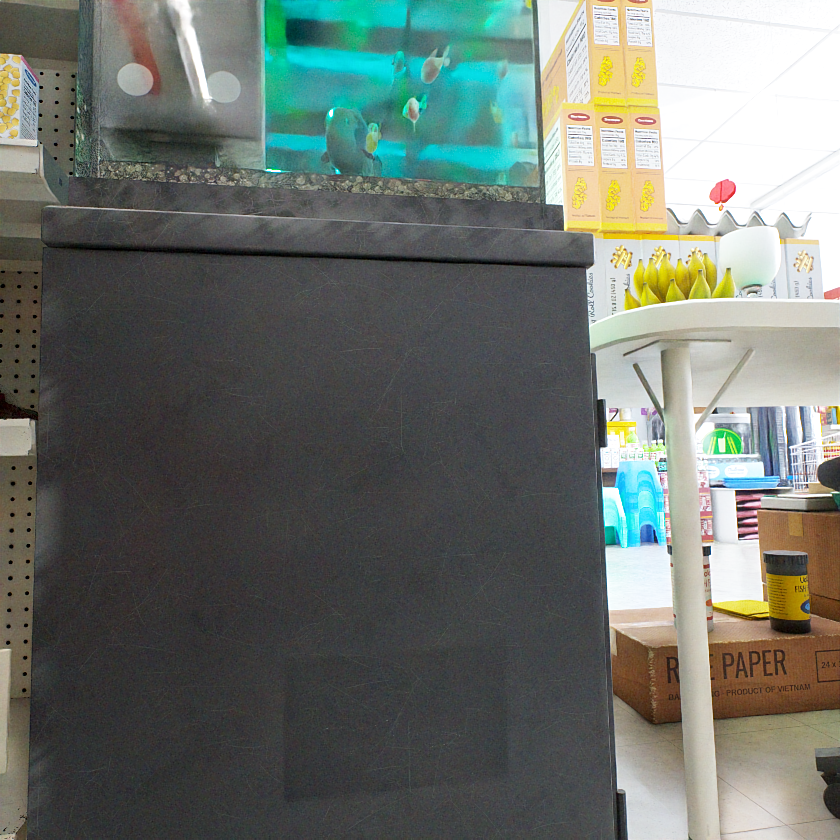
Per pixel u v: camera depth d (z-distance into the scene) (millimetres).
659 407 991
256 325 576
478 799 574
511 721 586
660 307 860
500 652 590
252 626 552
